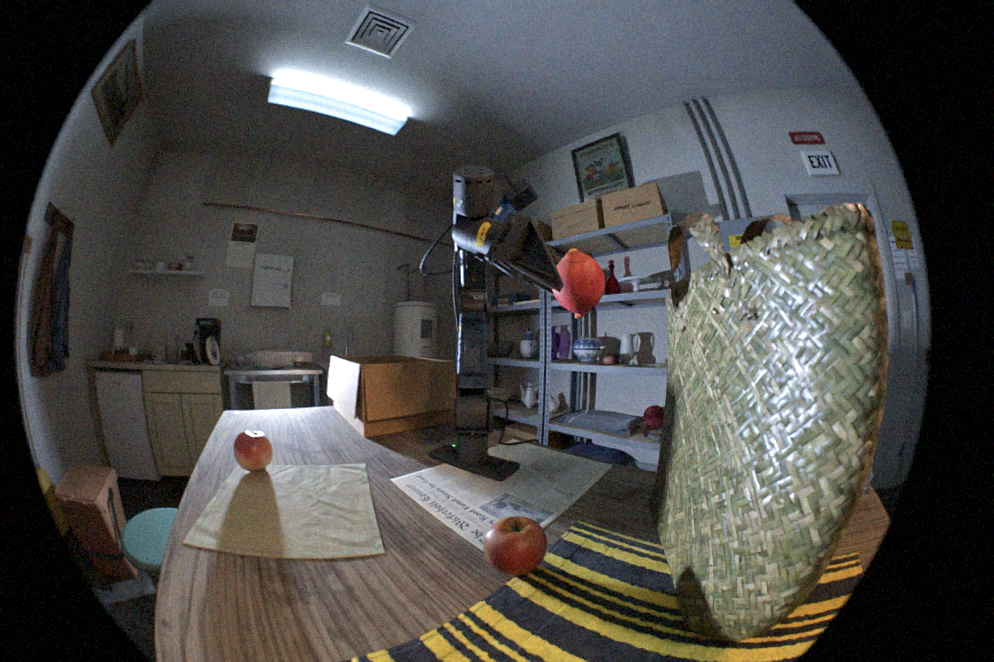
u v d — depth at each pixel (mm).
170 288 1437
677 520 202
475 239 399
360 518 319
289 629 110
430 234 3273
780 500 73
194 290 1609
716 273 176
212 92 945
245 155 1789
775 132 776
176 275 1417
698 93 1132
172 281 1447
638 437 1431
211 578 119
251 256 1969
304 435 615
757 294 124
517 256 343
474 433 539
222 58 698
